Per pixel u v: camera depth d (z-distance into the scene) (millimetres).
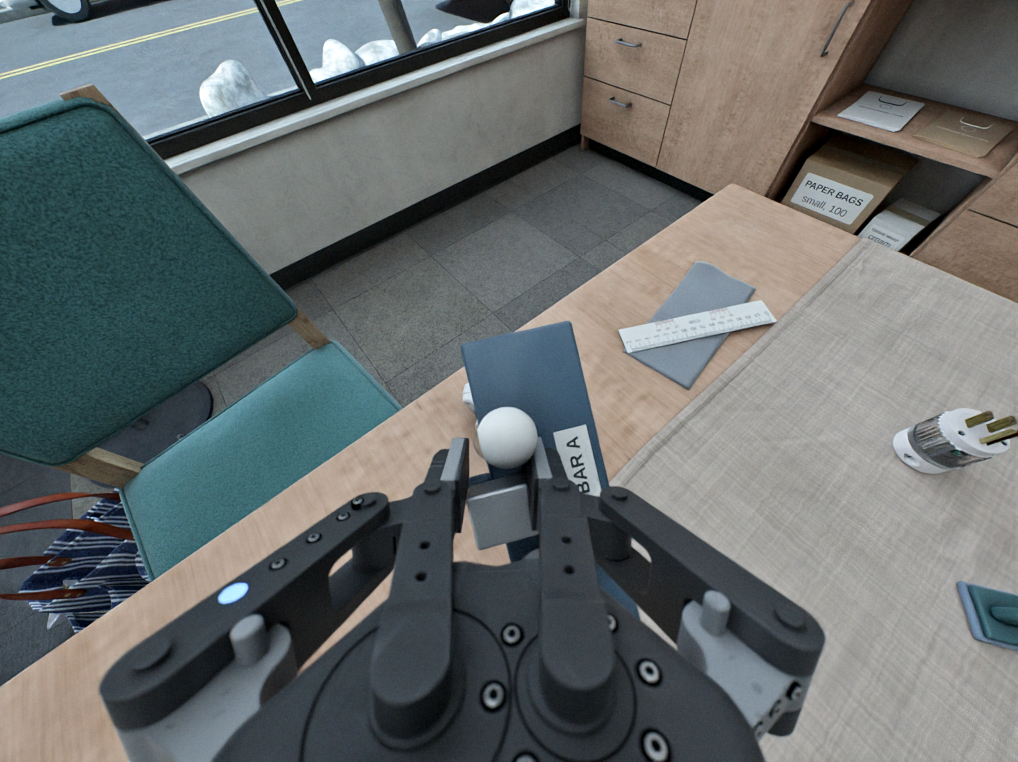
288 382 670
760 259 405
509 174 1912
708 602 72
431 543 79
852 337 338
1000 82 1064
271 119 1194
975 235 1032
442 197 1739
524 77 1620
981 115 1112
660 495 270
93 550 766
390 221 1643
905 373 314
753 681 64
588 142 2017
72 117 376
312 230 1451
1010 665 205
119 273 456
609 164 1937
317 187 1364
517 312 1385
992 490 257
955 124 1074
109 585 735
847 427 290
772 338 343
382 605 71
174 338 529
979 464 268
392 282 1525
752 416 301
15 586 953
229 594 70
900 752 189
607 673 51
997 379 305
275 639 69
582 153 2019
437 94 1428
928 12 1090
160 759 54
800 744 194
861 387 309
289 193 1316
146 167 430
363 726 50
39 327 431
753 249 415
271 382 679
